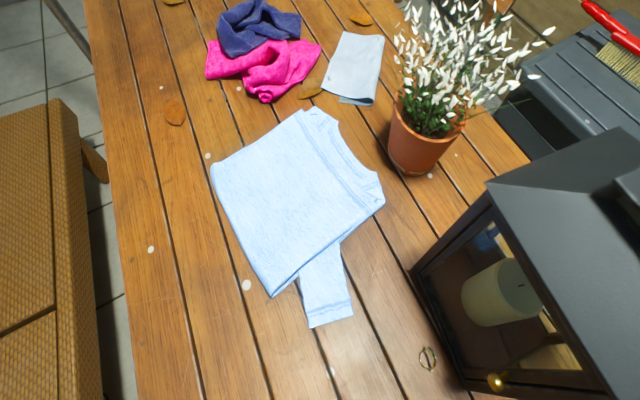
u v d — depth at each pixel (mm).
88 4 691
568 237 202
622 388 176
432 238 456
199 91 582
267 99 563
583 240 197
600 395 191
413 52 316
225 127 544
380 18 689
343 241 452
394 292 420
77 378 721
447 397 366
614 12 959
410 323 402
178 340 389
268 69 534
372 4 712
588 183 209
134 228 456
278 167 496
